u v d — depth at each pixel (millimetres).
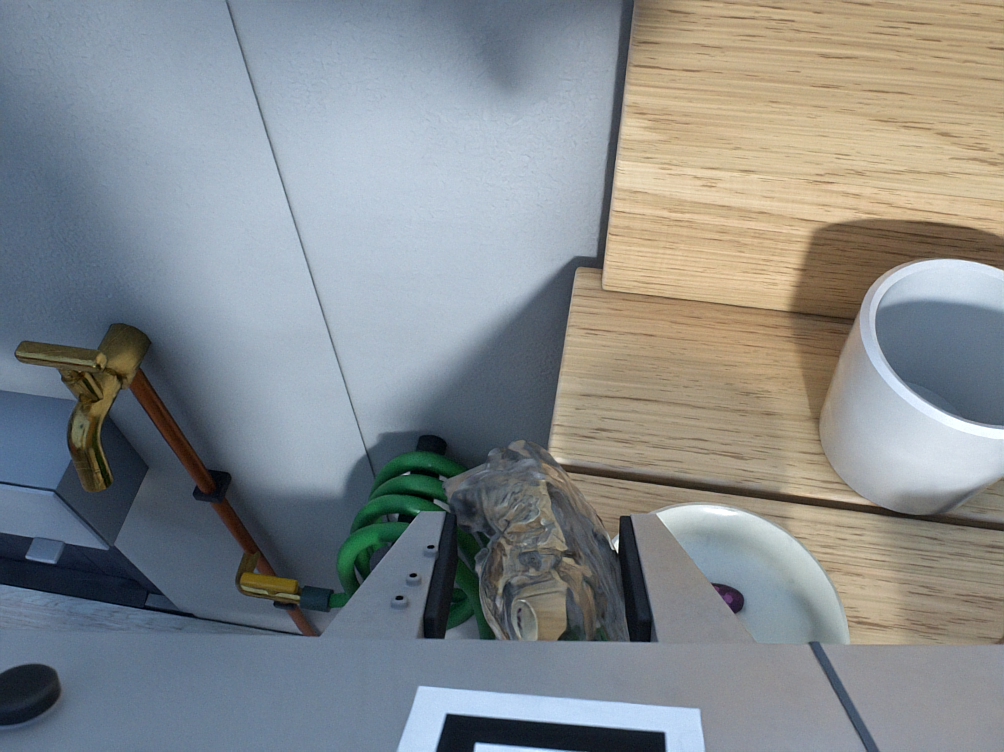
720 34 311
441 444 658
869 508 375
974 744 63
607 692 70
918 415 306
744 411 399
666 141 356
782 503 371
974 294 352
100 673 72
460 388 595
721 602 125
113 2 371
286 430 687
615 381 410
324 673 72
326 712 67
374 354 577
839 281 408
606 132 391
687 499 373
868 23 298
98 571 1226
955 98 317
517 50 363
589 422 396
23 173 476
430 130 407
